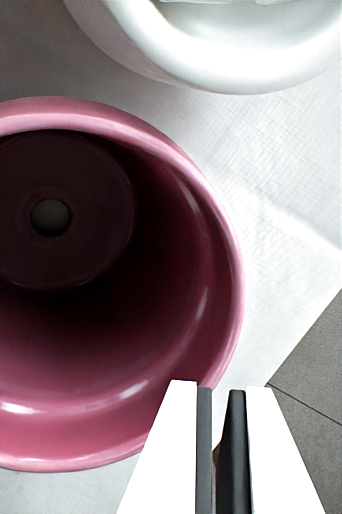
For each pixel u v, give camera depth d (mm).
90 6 272
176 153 275
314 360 1353
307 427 1401
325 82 404
